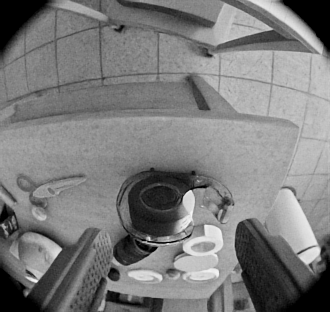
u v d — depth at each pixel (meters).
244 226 0.084
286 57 0.664
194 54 0.745
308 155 0.956
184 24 0.501
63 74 0.821
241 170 0.173
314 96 0.740
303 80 0.708
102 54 0.765
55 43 0.711
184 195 0.150
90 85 0.859
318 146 0.908
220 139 0.157
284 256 0.051
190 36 0.526
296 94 0.764
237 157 0.165
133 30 0.693
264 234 0.070
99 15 0.424
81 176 0.195
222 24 0.483
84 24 0.662
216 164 0.171
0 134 0.173
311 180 1.065
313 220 1.336
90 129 0.162
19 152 0.186
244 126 0.148
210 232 0.211
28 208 0.257
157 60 0.776
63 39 0.702
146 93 0.641
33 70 0.793
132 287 0.415
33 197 0.234
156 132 0.159
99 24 0.669
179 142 0.162
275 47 0.184
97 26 0.675
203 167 0.174
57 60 0.772
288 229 0.839
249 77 0.770
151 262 0.295
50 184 0.201
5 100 0.899
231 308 0.694
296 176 1.057
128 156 0.175
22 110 0.696
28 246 0.229
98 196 0.209
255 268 0.064
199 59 0.756
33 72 0.801
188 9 0.395
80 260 0.062
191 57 0.755
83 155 0.179
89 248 0.072
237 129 0.150
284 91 0.772
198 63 0.768
